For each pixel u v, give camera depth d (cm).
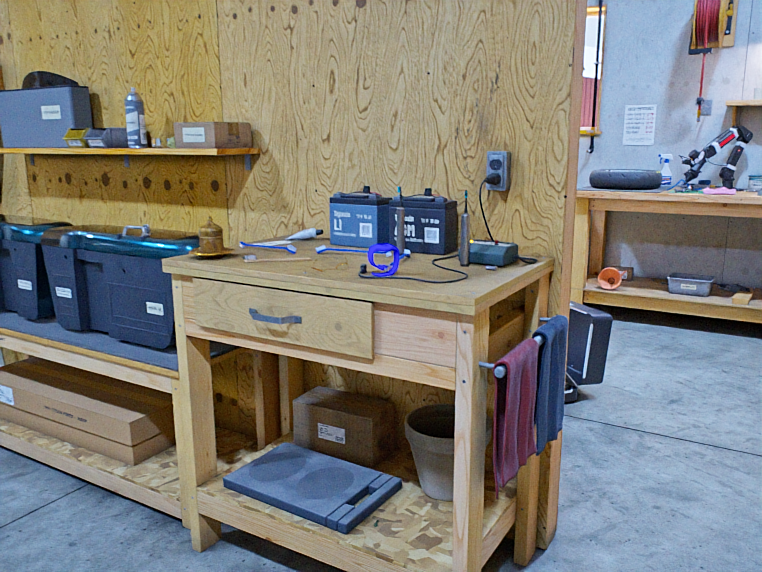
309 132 212.4
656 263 480.4
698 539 202.8
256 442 247.6
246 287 164.9
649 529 208.1
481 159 183.8
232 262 173.0
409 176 196.5
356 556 164.8
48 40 271.8
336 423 205.4
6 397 263.3
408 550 162.2
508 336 166.9
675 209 412.5
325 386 229.0
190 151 212.6
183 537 205.4
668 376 342.1
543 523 195.0
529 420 153.5
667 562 191.8
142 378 207.5
